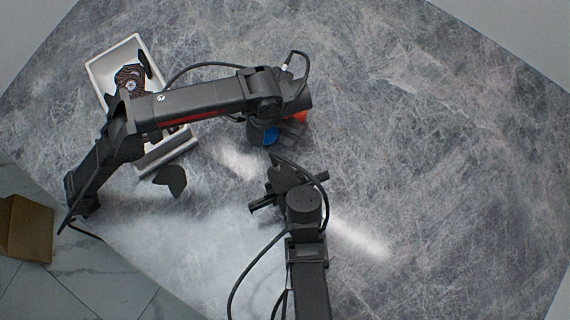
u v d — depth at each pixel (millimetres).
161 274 1023
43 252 1805
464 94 1157
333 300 1010
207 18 1217
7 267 1851
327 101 1146
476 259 1035
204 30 1206
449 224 1059
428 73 1173
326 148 1112
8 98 1152
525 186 1086
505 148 1115
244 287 1017
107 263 1872
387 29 1210
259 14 1220
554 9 961
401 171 1096
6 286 1825
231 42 1194
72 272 1856
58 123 1129
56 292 1827
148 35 1203
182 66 1174
